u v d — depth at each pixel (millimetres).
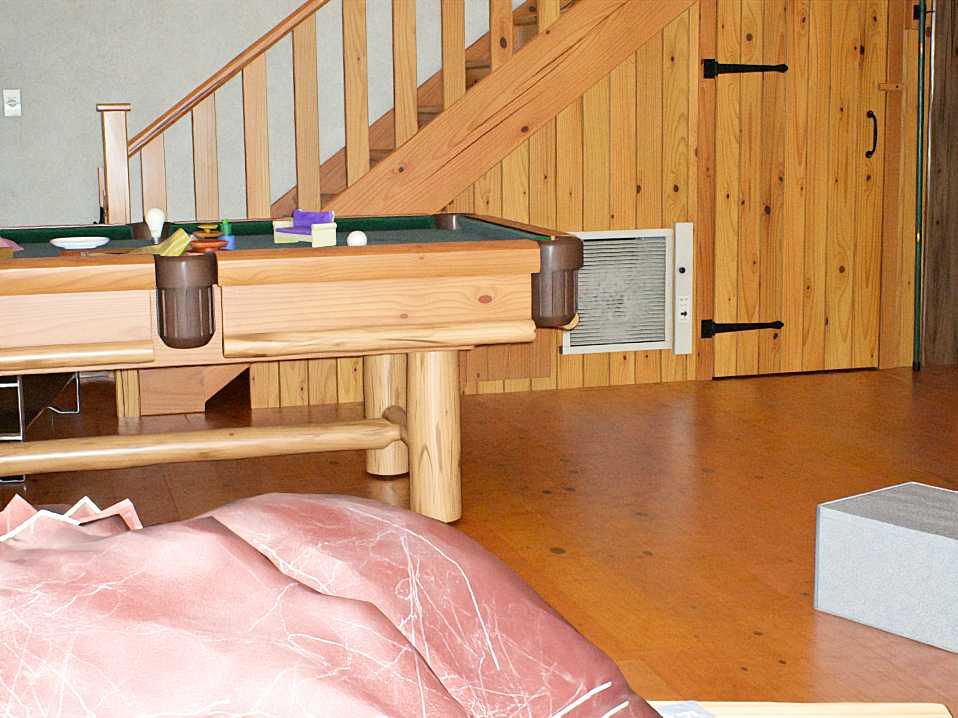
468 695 601
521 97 6293
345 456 5331
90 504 590
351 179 6160
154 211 4673
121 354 3877
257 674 461
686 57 6474
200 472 5124
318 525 662
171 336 3921
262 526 642
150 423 5928
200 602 496
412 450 4416
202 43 6894
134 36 6811
